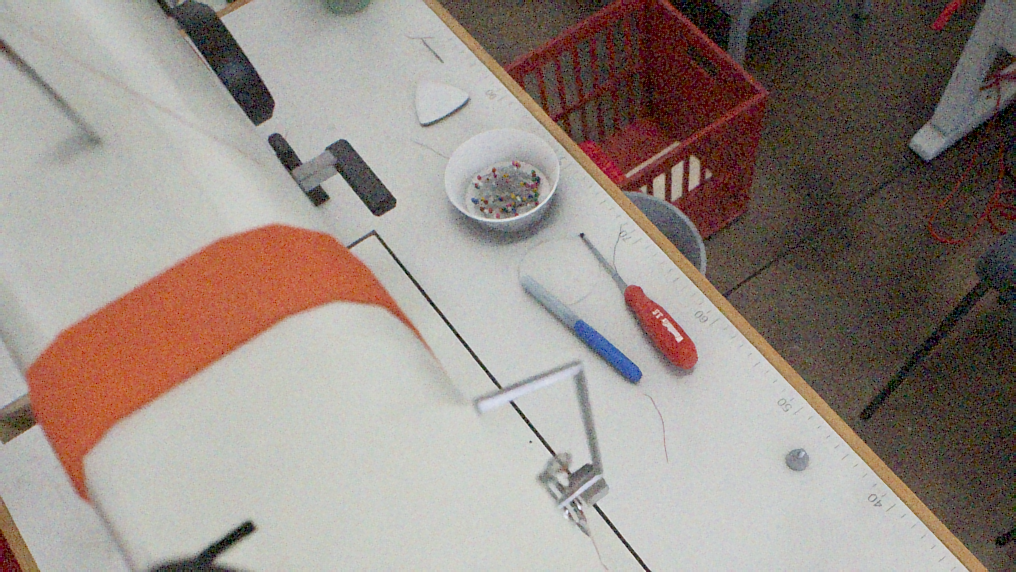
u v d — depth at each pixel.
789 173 1.387
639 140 1.397
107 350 0.132
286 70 0.504
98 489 0.129
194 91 0.163
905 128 1.411
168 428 0.128
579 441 0.411
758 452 0.406
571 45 1.161
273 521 0.122
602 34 1.511
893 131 1.409
